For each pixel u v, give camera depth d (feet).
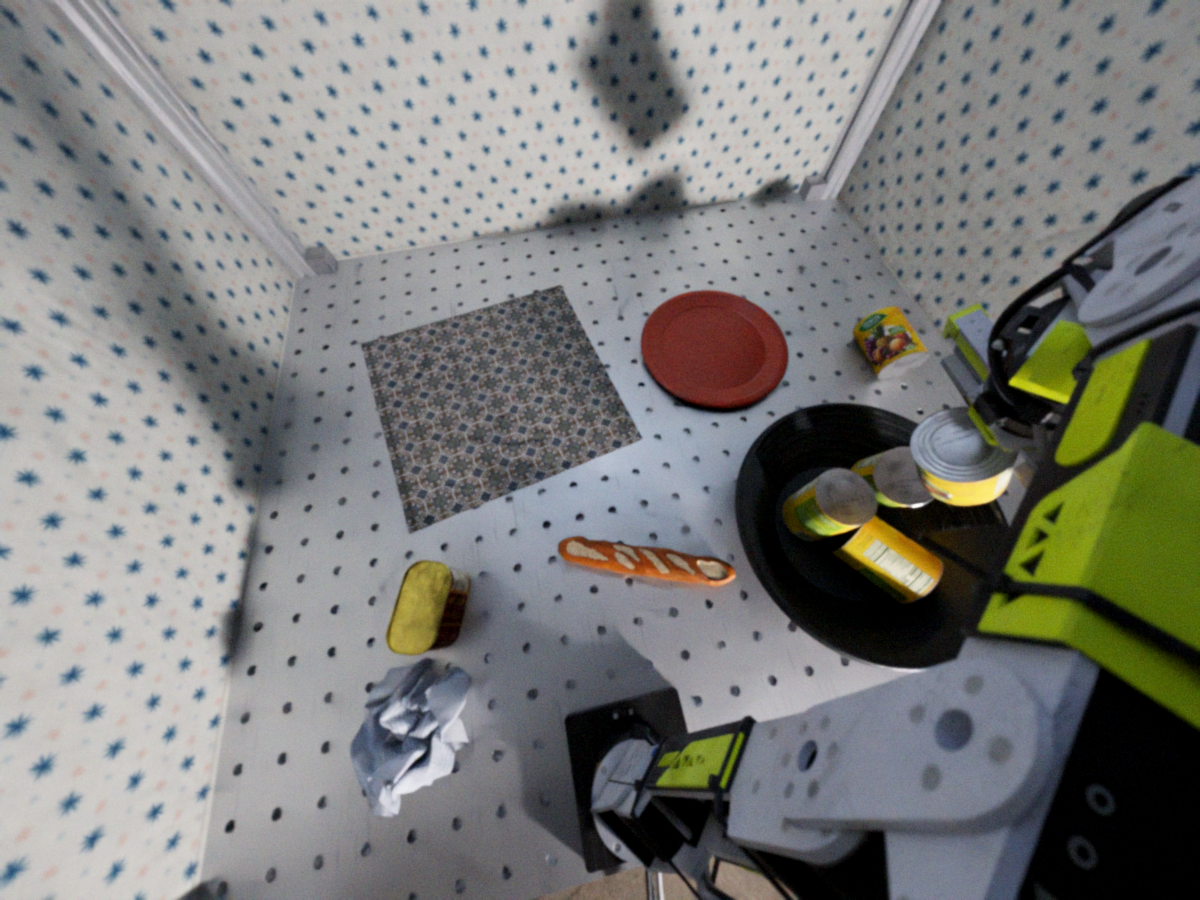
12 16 1.286
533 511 1.878
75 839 1.057
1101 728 0.290
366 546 1.807
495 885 1.323
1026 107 1.723
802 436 1.884
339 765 1.461
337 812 1.403
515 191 2.469
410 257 2.640
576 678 1.583
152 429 1.475
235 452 1.819
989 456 1.111
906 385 2.187
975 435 1.145
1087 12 1.487
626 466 1.978
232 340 1.931
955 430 1.179
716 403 2.066
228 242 2.030
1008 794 0.270
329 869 1.339
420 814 1.402
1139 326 0.446
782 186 2.851
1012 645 0.354
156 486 1.449
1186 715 0.281
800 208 2.841
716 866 0.882
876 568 1.581
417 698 1.464
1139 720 0.290
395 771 1.312
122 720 1.211
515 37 1.836
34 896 0.966
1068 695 0.293
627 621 1.673
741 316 2.357
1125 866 0.262
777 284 2.517
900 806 0.333
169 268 1.674
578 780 1.404
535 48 1.886
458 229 2.607
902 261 2.468
